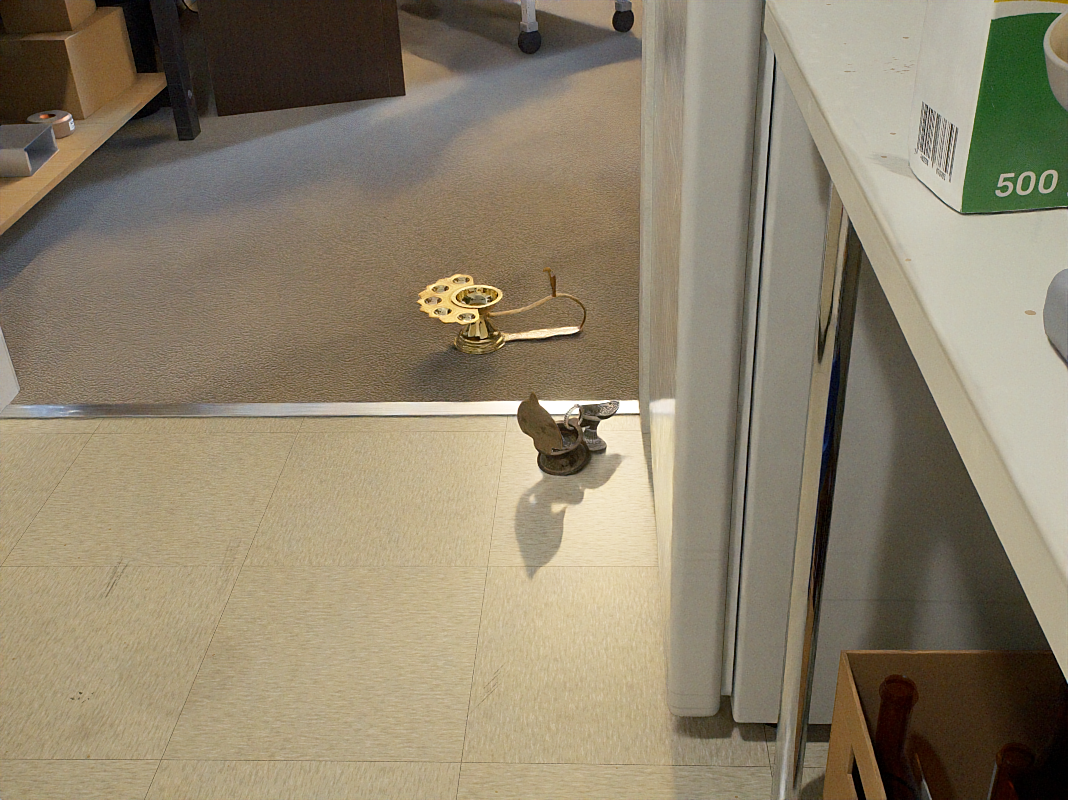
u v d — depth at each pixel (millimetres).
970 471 321
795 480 992
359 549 1463
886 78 573
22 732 1224
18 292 2153
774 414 959
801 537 910
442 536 1479
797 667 976
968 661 946
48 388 1843
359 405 1754
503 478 1583
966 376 328
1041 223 416
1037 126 407
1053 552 263
